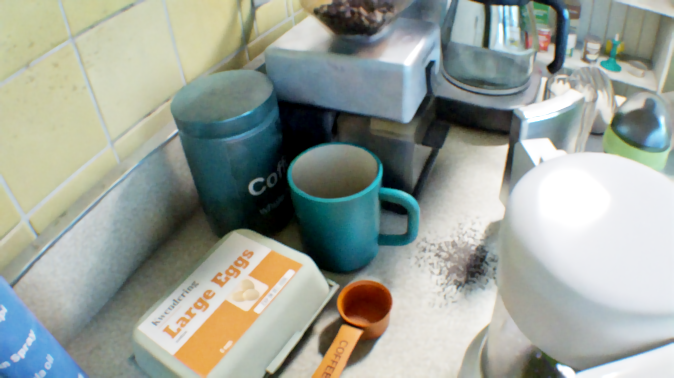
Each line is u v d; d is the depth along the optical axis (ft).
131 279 1.452
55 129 1.125
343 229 1.274
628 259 0.544
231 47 1.716
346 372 1.159
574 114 1.313
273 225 1.515
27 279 1.076
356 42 1.331
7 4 0.877
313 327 1.276
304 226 1.324
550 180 0.683
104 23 1.173
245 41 1.786
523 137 1.274
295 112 1.466
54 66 1.062
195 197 1.675
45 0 0.972
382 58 1.236
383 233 1.529
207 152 1.281
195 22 1.502
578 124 1.374
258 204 1.429
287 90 1.421
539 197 0.657
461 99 1.875
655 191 0.637
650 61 5.567
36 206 1.127
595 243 0.574
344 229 1.274
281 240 1.543
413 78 1.242
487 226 1.509
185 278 1.149
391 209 1.558
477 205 1.589
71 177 1.221
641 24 5.335
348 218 1.248
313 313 1.182
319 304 1.192
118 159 1.374
